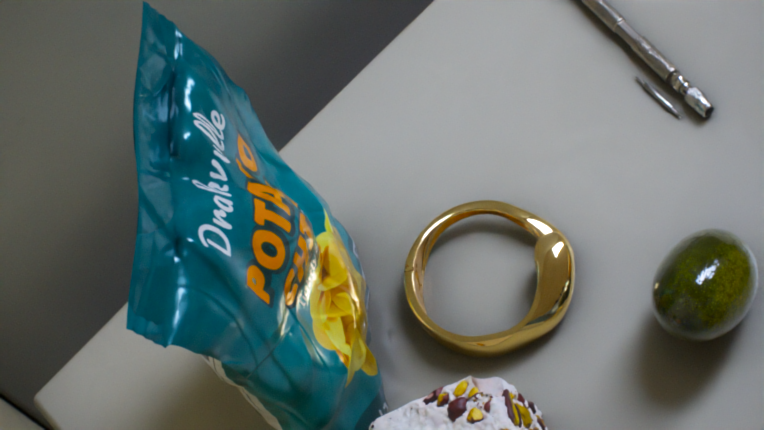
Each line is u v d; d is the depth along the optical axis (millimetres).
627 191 554
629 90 577
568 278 527
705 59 573
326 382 487
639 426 504
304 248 472
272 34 646
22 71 556
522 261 553
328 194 599
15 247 611
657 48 583
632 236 543
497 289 551
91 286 660
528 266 551
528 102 590
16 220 602
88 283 658
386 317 560
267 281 452
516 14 615
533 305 524
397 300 562
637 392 511
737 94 560
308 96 689
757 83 559
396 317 559
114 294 675
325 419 491
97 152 612
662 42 584
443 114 600
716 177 544
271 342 454
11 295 626
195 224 429
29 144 582
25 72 558
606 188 558
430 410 474
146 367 584
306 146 615
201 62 468
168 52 460
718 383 502
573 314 535
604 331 527
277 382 463
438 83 610
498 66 604
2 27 536
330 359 490
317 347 485
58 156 598
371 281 570
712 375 505
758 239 525
